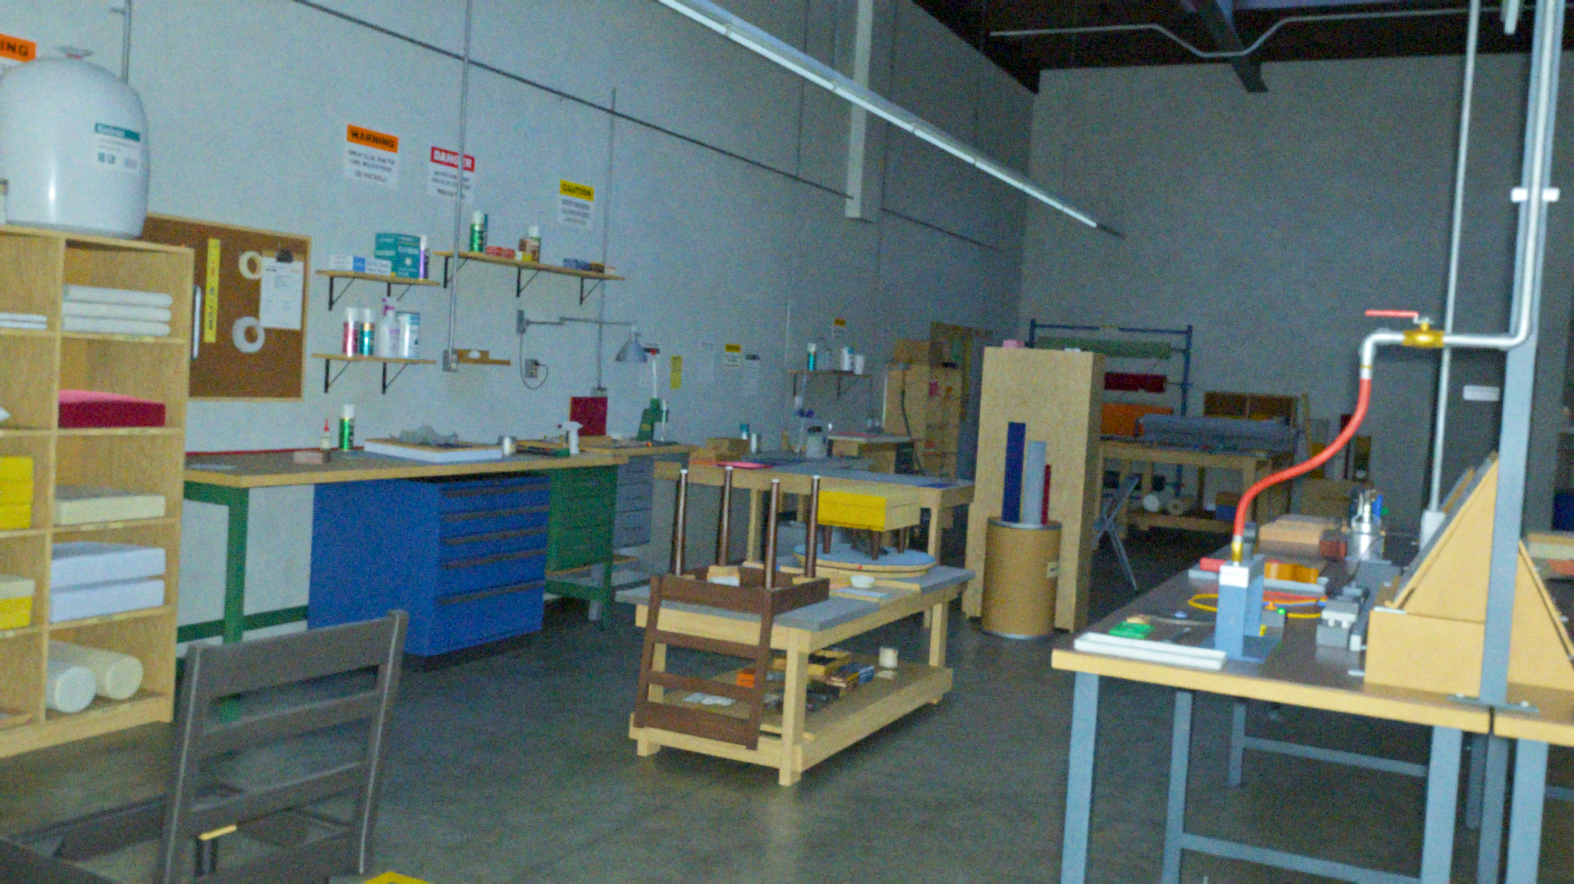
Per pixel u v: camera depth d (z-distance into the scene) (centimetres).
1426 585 247.2
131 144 453.0
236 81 548.4
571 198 758.9
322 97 590.0
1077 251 1519.4
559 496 643.3
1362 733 572.7
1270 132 1431.1
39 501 433.1
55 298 429.1
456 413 684.9
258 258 552.1
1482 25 1276.7
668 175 849.3
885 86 1119.0
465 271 683.1
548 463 626.6
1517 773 232.2
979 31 1339.5
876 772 472.3
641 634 685.1
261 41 558.2
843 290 1102.9
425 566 569.7
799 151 1007.5
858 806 433.8
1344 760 468.2
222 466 497.7
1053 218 1530.7
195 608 549.4
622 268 810.5
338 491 589.7
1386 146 1383.5
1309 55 1399.1
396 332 617.7
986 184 1409.4
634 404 833.5
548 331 749.2
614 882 358.0
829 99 1052.4
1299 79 1418.5
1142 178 1488.2
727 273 926.8
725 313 928.4
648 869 368.7
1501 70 1338.6
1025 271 1544.9
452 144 667.4
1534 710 232.6
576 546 657.7
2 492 421.1
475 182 684.6
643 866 370.7
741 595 451.1
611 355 806.8
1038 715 568.7
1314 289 1413.9
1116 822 434.1
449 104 663.3
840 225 1088.2
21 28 466.0
